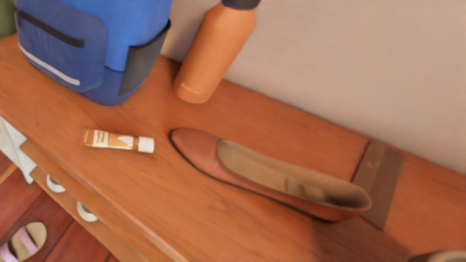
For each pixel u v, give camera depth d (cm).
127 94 41.7
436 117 32.2
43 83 47.6
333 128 39.1
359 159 34.9
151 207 29.7
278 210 29.5
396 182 31.9
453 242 26.9
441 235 27.5
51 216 68.8
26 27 38.7
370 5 30.4
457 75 29.0
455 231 27.8
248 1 29.6
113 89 38.3
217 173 31.7
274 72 42.2
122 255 55.9
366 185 31.5
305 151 35.9
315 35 35.7
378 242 26.9
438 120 32.2
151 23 32.1
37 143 37.5
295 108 42.5
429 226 28.2
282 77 41.8
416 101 32.6
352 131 38.7
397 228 28.0
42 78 48.7
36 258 61.2
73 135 38.0
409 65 31.1
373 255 26.0
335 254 26.1
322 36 35.2
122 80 36.3
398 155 35.1
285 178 31.4
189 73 40.0
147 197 30.7
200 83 39.5
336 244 26.8
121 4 28.2
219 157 34.4
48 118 40.7
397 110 34.4
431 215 29.1
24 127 39.2
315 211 27.5
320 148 36.3
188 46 50.3
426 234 27.5
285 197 28.5
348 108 38.1
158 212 29.3
